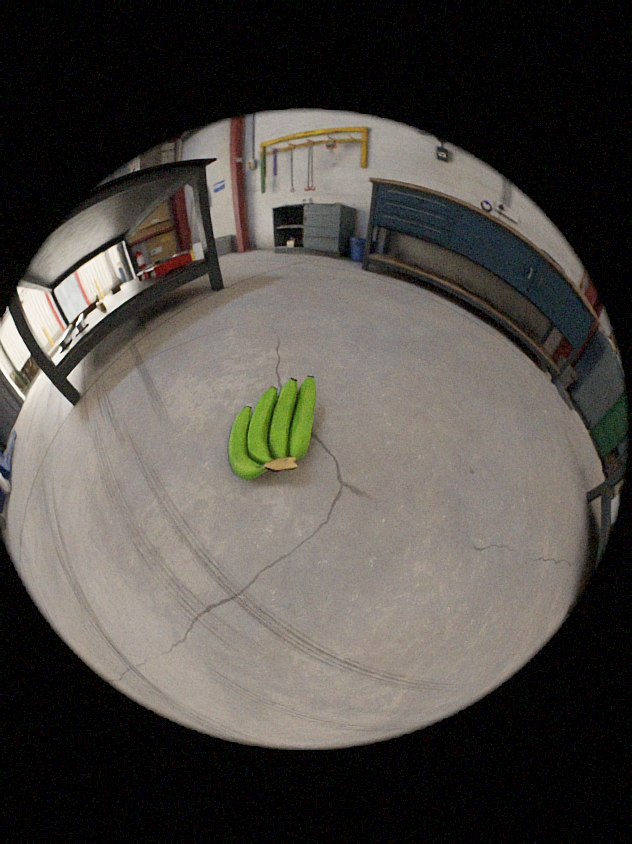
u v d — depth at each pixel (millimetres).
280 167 703
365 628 196
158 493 312
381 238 1211
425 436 388
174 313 764
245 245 1854
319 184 869
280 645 180
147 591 199
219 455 362
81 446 352
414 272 965
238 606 218
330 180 787
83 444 357
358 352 534
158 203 351
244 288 869
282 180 894
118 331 783
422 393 456
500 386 508
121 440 372
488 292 962
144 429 391
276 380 467
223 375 480
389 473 346
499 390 494
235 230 1750
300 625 204
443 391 465
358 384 464
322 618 212
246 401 432
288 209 1254
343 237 1229
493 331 838
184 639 157
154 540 261
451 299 1046
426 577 236
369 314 683
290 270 1075
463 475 336
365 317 664
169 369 507
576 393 473
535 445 368
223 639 175
